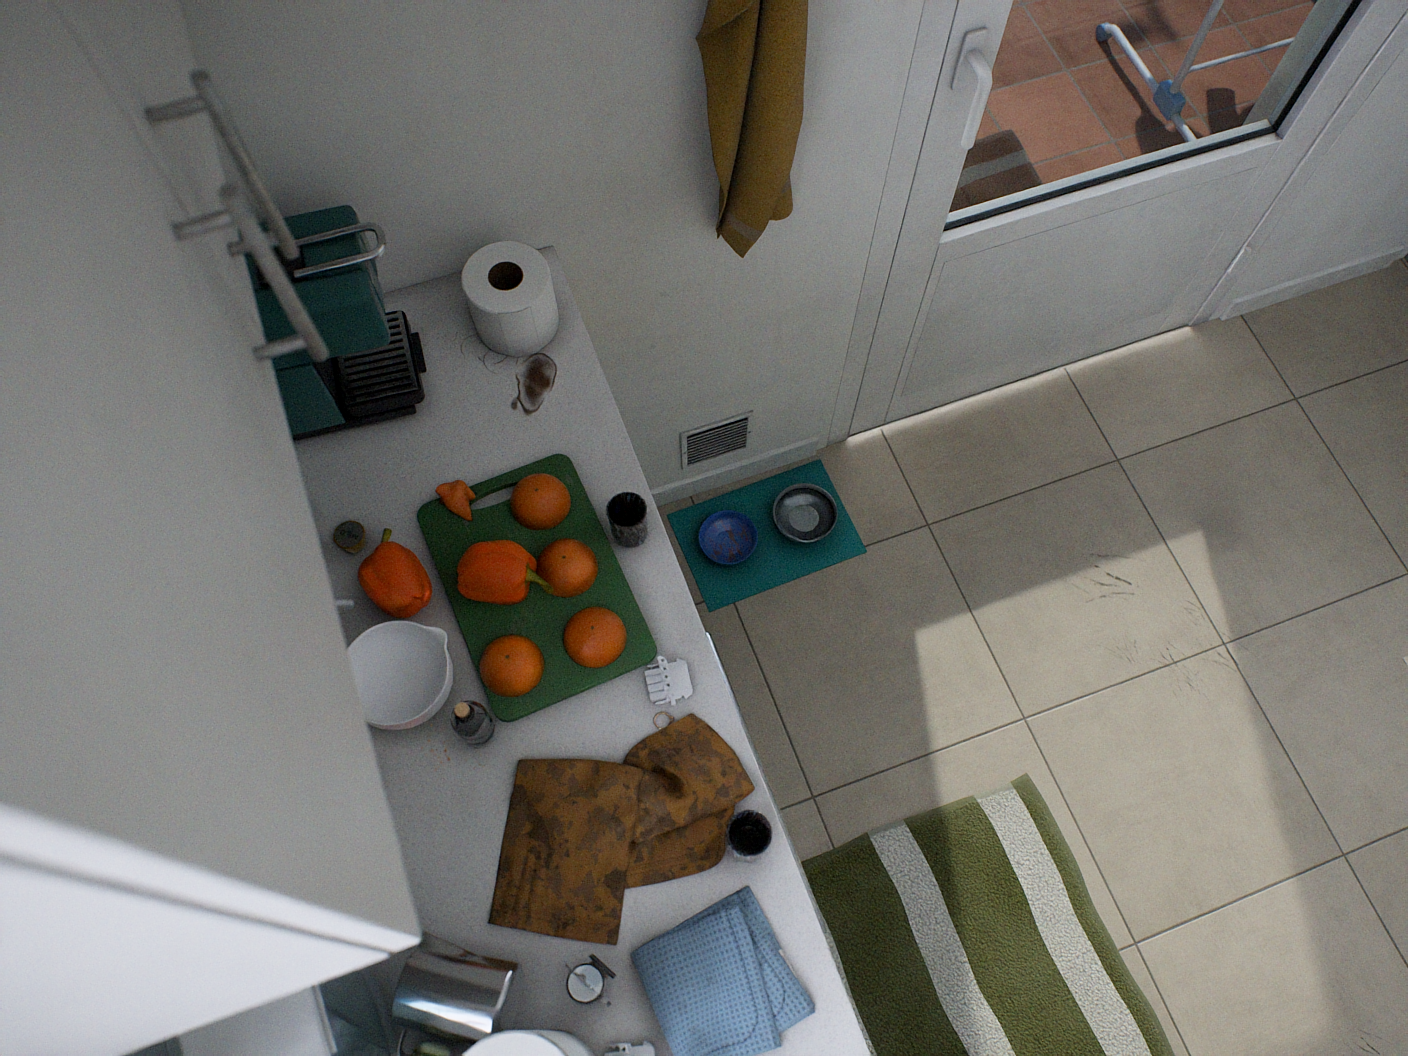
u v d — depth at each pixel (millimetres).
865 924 2044
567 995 1161
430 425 1421
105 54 618
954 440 2447
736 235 1561
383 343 1273
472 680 1291
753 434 2259
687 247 1644
